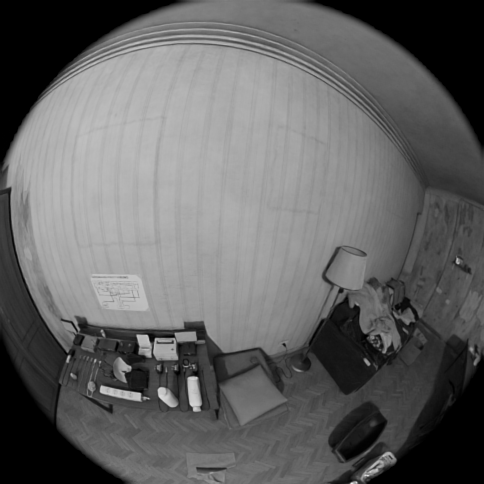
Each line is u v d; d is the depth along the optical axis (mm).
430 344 1147
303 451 498
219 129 643
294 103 662
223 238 886
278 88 595
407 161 1182
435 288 1593
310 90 630
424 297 1860
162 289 886
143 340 809
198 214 792
